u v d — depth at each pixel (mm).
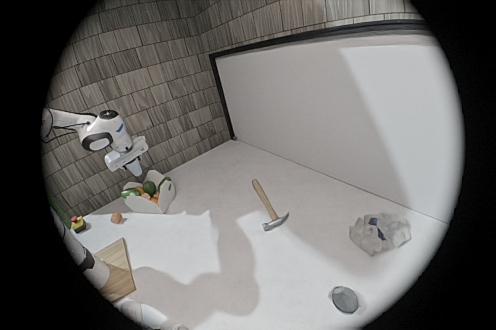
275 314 471
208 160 1333
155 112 1305
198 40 1375
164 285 594
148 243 772
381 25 483
